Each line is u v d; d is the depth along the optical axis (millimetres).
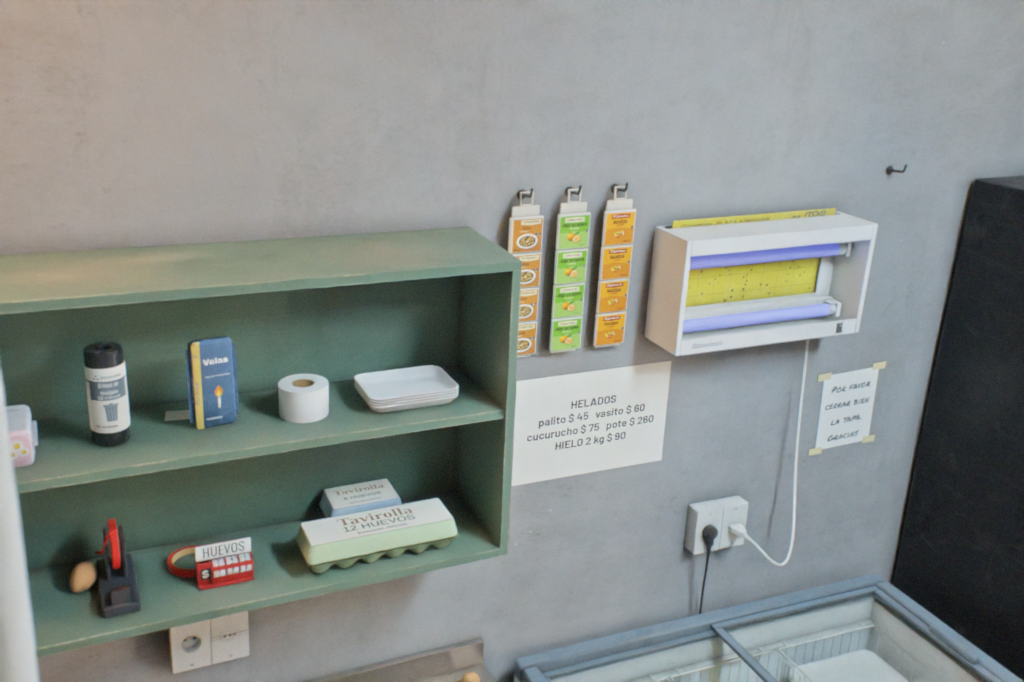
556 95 2085
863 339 2659
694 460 2569
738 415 2577
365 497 2117
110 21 1722
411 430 1917
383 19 1896
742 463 2637
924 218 2600
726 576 2750
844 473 2798
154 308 1893
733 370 2521
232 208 1900
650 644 2605
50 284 1640
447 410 1973
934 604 2866
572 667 2507
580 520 2486
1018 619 2625
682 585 2696
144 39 1750
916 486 2872
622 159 2196
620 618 2646
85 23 1709
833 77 2345
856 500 2852
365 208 2001
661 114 2198
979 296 2615
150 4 1737
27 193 1758
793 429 2668
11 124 1715
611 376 2377
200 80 1806
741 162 2323
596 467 2449
